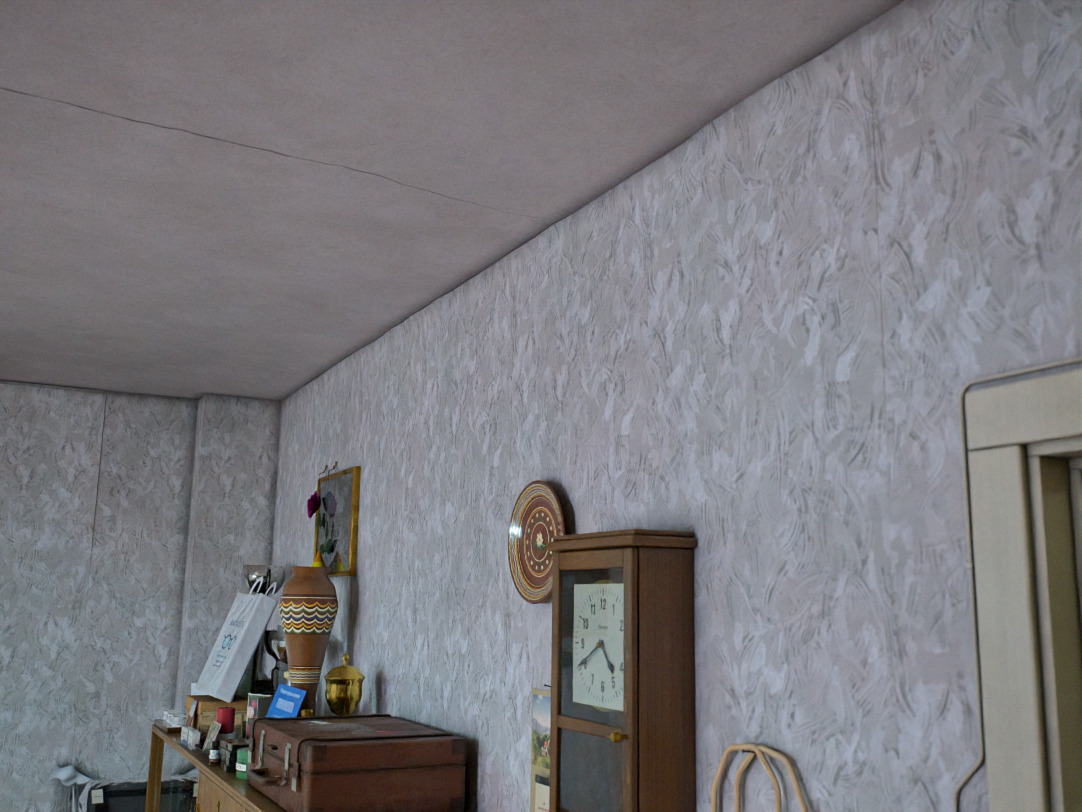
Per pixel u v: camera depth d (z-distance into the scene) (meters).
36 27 1.435
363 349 3.220
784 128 1.522
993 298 1.166
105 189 2.007
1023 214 1.142
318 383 3.657
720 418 1.589
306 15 1.392
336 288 2.622
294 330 3.041
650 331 1.787
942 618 1.185
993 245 1.173
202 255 2.387
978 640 1.137
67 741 3.748
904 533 1.246
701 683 1.566
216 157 1.852
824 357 1.399
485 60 1.502
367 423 3.127
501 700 2.152
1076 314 1.073
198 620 3.865
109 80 1.579
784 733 1.396
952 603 1.175
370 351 3.168
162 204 2.080
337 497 3.281
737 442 1.546
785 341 1.473
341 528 3.212
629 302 1.859
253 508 4.020
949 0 1.267
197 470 3.992
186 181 1.962
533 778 1.995
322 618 2.910
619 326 1.881
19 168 1.914
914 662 1.213
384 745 2.117
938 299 1.236
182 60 1.515
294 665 2.899
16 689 3.700
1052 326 1.097
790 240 1.485
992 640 1.109
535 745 2.000
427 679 2.515
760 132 1.571
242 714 3.232
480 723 2.230
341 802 2.060
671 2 1.347
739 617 1.503
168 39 1.459
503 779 2.108
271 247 2.326
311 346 3.232
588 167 1.866
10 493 3.786
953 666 1.165
